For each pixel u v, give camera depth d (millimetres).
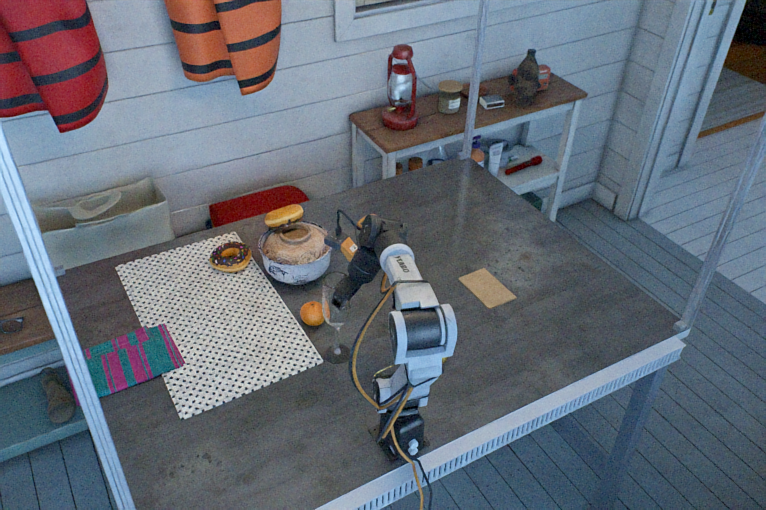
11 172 658
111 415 1403
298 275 1658
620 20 2911
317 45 2276
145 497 1266
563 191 3364
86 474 2221
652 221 3341
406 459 1302
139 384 1465
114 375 1472
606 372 1522
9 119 1948
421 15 2390
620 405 2480
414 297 1057
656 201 3473
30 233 705
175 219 2376
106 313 1627
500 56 2693
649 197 3321
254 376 1481
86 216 1982
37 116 1978
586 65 2959
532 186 2799
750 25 4920
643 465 2288
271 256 1660
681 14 2757
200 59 1976
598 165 3390
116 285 1702
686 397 2512
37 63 1759
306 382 1476
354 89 2441
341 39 2287
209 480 1293
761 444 2366
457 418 1412
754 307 2888
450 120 2444
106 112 2063
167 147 2216
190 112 2189
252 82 2065
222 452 1340
